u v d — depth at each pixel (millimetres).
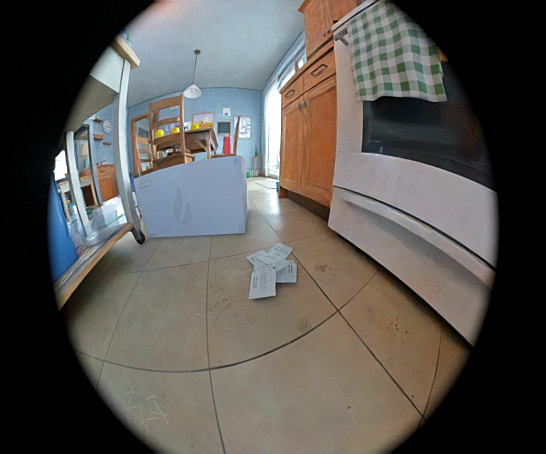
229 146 1982
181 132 734
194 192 438
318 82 408
